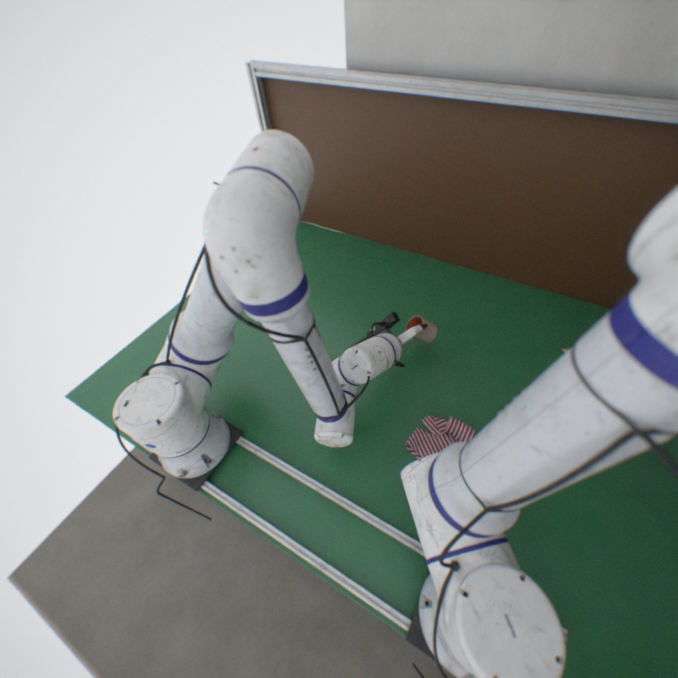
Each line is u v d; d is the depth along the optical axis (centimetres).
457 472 53.6
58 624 137.8
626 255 114.0
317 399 70.9
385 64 112.4
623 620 71.8
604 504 86.3
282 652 129.9
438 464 58.3
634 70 86.0
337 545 82.6
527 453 39.3
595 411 31.0
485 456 46.4
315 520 86.3
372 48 111.0
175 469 88.7
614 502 86.5
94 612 139.9
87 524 161.6
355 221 161.6
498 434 43.9
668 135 88.7
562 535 82.2
